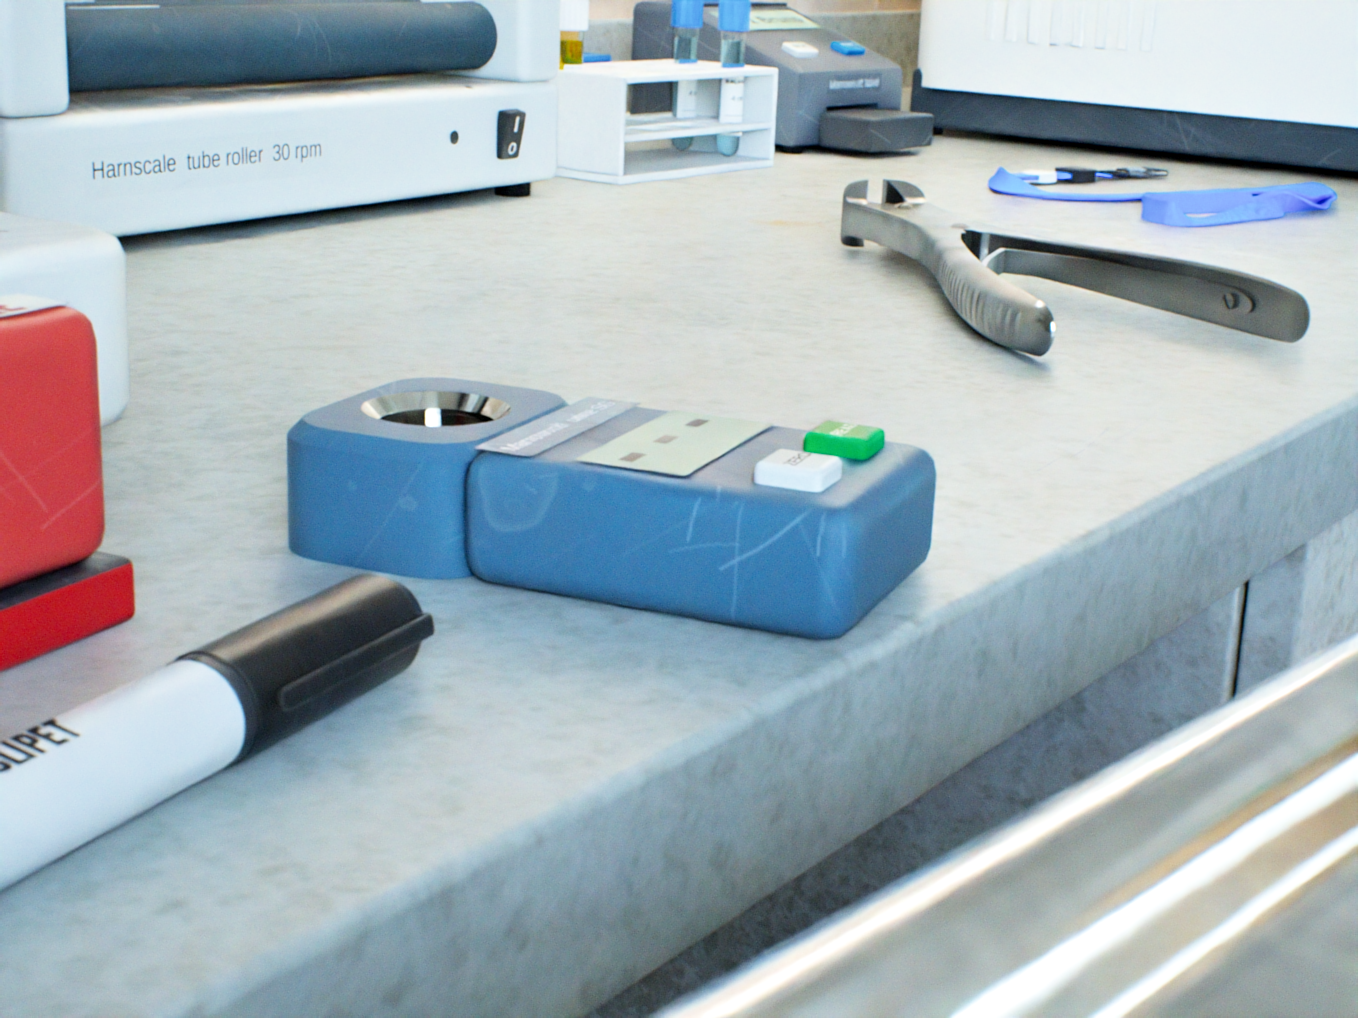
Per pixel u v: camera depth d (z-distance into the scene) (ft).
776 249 2.611
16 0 2.187
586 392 1.796
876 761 1.225
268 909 0.856
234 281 2.245
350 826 0.936
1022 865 0.598
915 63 5.128
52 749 0.874
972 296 2.093
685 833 1.058
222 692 0.960
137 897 0.862
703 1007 0.513
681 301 2.235
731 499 1.192
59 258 1.449
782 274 2.430
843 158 3.637
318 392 1.756
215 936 0.832
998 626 1.333
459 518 1.276
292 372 1.826
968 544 1.401
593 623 1.215
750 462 1.254
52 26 2.231
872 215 2.538
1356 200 3.343
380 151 2.700
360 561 1.296
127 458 1.528
